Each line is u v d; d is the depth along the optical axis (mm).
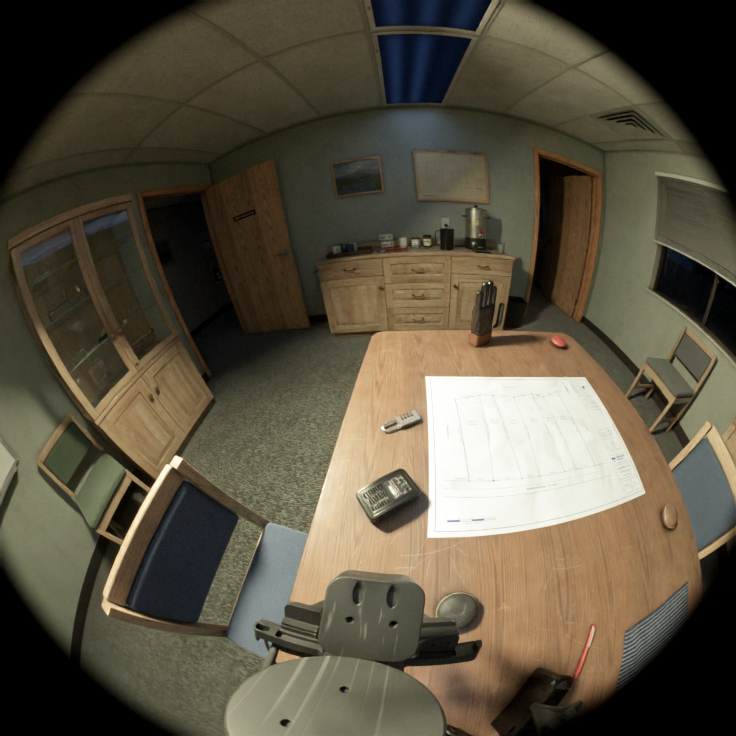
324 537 357
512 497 353
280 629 93
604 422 407
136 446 979
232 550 863
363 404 625
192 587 300
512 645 128
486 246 1952
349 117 1292
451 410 562
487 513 343
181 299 3020
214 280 3768
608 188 968
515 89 505
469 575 261
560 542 246
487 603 210
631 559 126
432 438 506
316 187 1833
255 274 2369
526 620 157
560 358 652
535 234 1734
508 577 235
